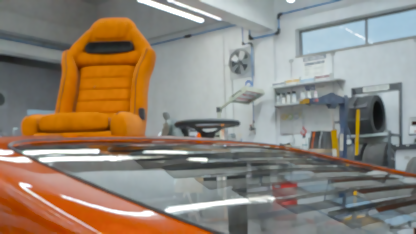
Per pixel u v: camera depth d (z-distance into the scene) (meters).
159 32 9.729
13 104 10.725
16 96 10.778
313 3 7.736
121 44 2.958
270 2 8.056
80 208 0.564
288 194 5.902
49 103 11.432
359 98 6.972
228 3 7.139
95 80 2.854
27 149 0.900
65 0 10.152
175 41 9.497
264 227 5.023
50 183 0.655
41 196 0.612
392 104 7.115
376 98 6.815
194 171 2.282
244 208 2.655
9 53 9.287
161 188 1.174
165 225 0.514
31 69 11.056
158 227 0.507
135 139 1.103
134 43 2.930
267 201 6.211
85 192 0.624
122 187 1.094
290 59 8.018
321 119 7.776
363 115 6.710
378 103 7.108
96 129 2.358
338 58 7.554
